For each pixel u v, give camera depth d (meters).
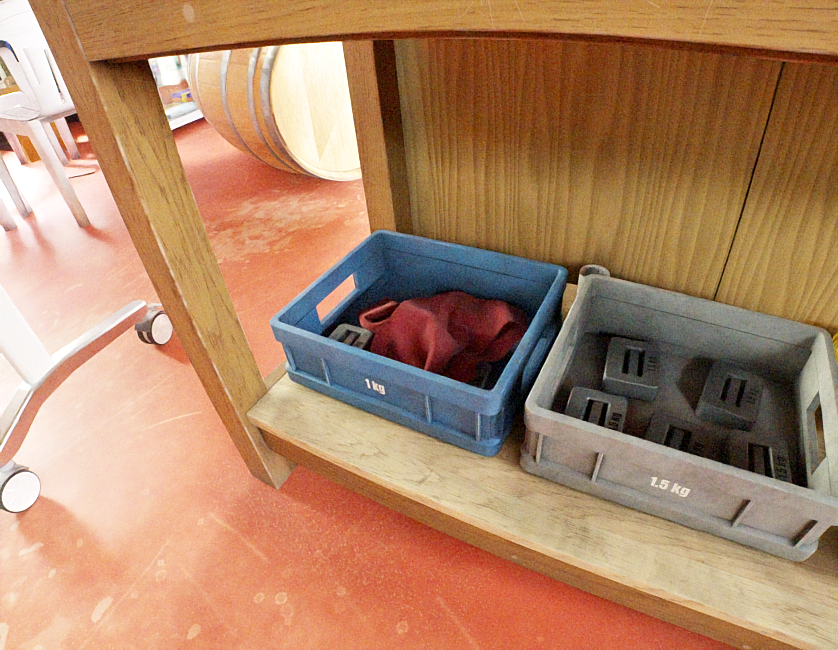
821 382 0.485
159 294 0.529
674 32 0.167
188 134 2.538
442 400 0.523
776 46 0.153
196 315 0.527
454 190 0.851
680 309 0.601
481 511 0.505
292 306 0.635
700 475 0.407
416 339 0.644
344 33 0.234
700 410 0.550
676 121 0.607
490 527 0.496
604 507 0.494
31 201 1.984
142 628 0.571
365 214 1.490
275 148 1.429
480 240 0.889
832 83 0.489
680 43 0.182
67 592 0.609
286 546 0.667
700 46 0.179
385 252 0.798
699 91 0.570
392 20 0.218
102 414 0.892
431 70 0.732
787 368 0.568
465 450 0.569
